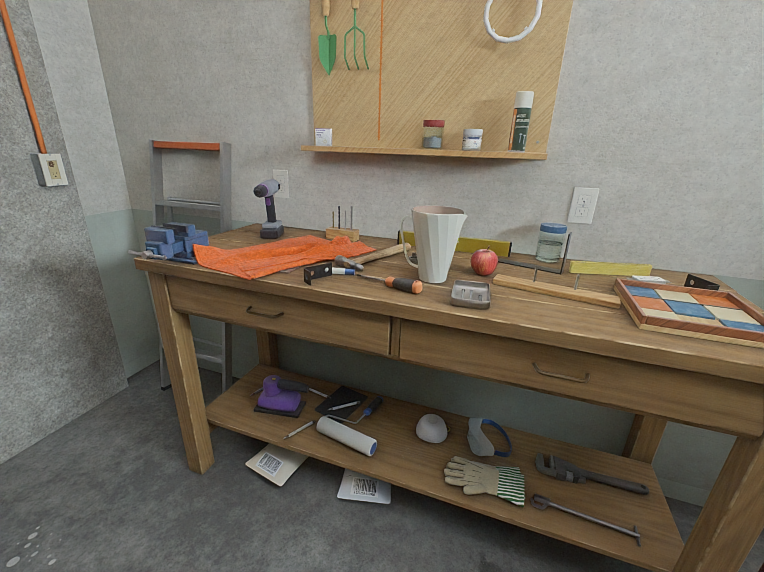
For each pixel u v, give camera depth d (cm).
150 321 212.3
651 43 101.5
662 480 141.4
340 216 151.7
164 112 164.8
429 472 124.2
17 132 138.4
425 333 90.8
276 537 124.3
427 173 133.9
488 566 117.5
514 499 113.1
